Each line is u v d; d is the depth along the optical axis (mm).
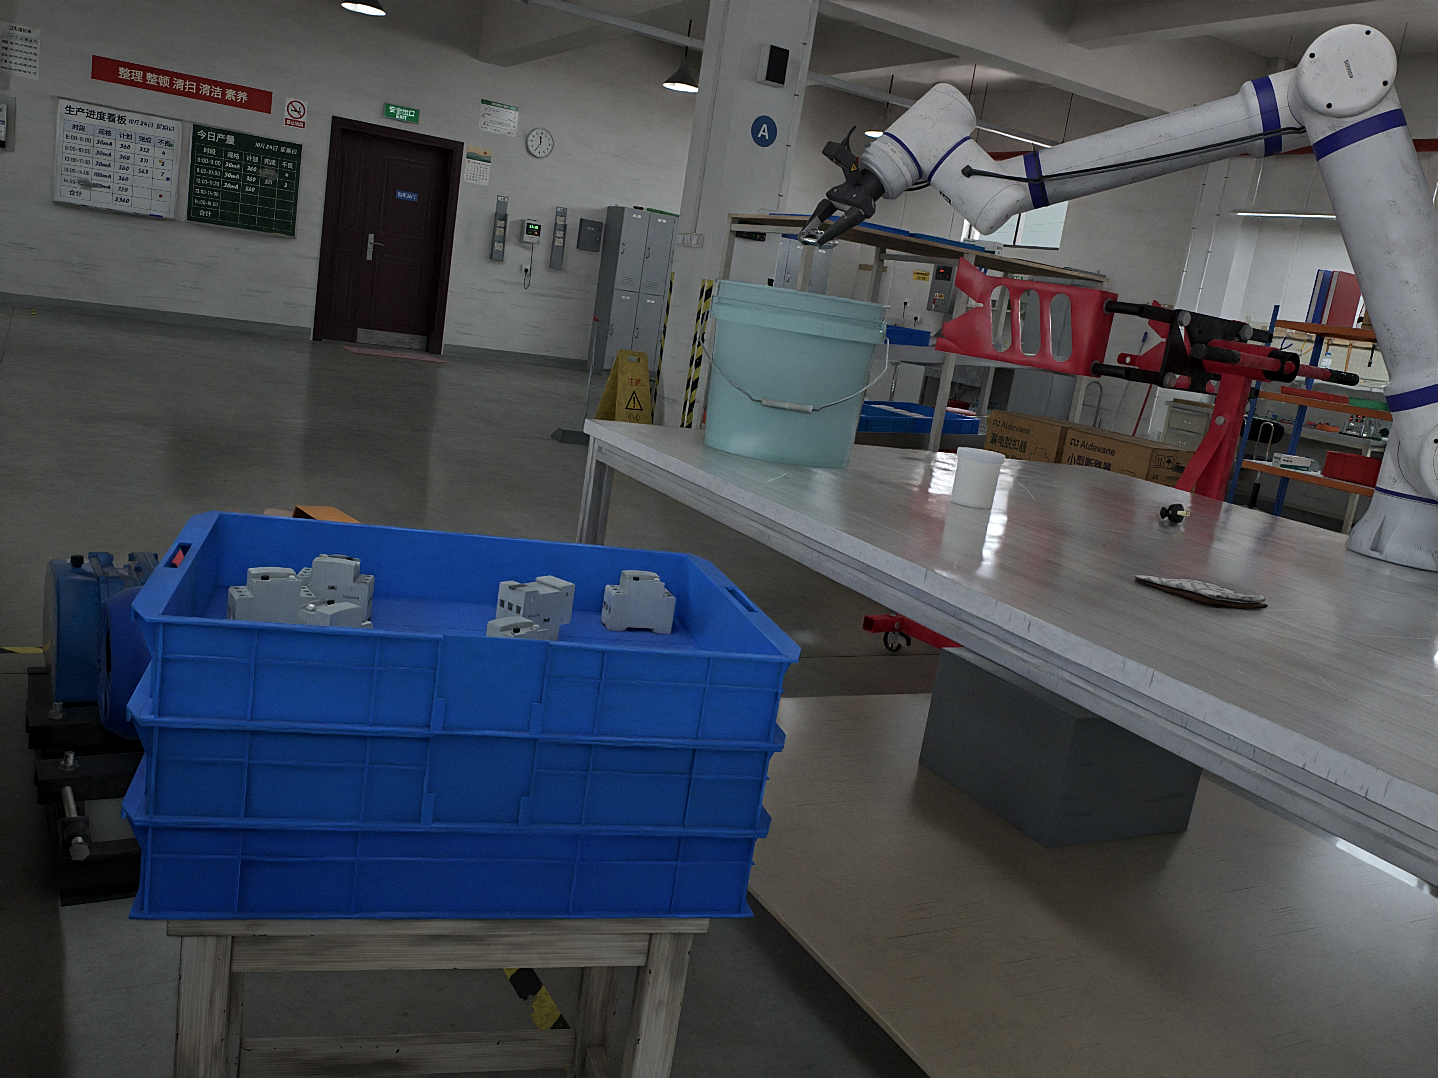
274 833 1052
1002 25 8193
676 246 7820
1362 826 874
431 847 1096
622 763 1129
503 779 1100
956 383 12570
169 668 994
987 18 8118
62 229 10458
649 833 1146
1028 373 11495
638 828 1142
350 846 1074
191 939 1072
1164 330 3925
